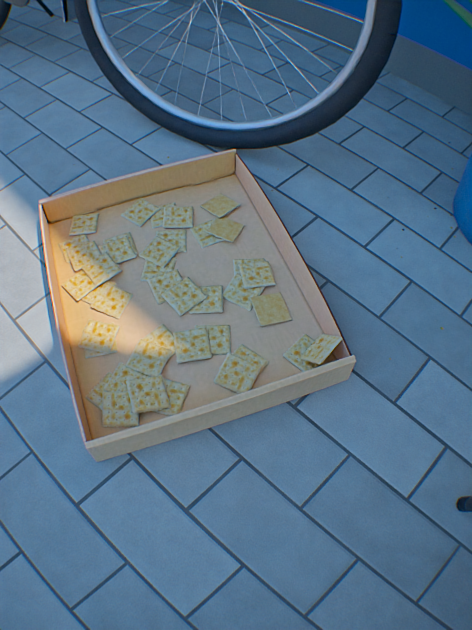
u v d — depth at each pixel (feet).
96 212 2.901
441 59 3.453
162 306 2.526
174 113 3.170
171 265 2.655
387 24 2.167
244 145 3.055
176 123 3.186
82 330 2.447
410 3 3.292
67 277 2.632
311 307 2.505
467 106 3.564
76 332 2.441
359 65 2.406
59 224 2.853
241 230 2.794
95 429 2.160
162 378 2.267
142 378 2.245
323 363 2.347
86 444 1.945
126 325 2.463
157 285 2.571
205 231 2.792
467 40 3.160
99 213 2.896
